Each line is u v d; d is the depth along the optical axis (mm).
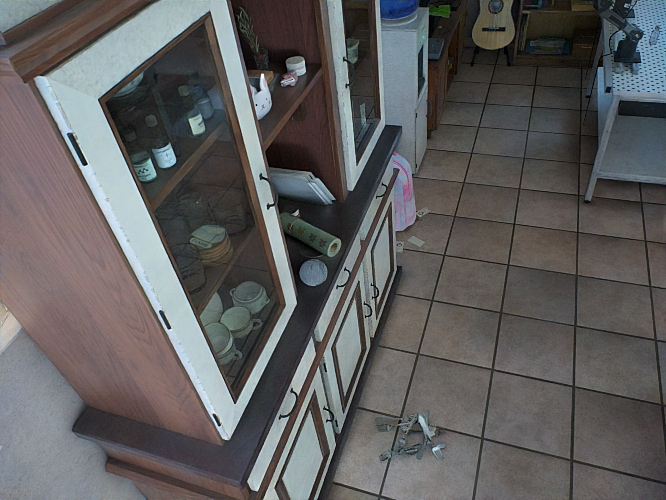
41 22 619
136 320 961
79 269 899
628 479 1969
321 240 1669
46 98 649
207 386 1110
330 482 2048
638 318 2479
